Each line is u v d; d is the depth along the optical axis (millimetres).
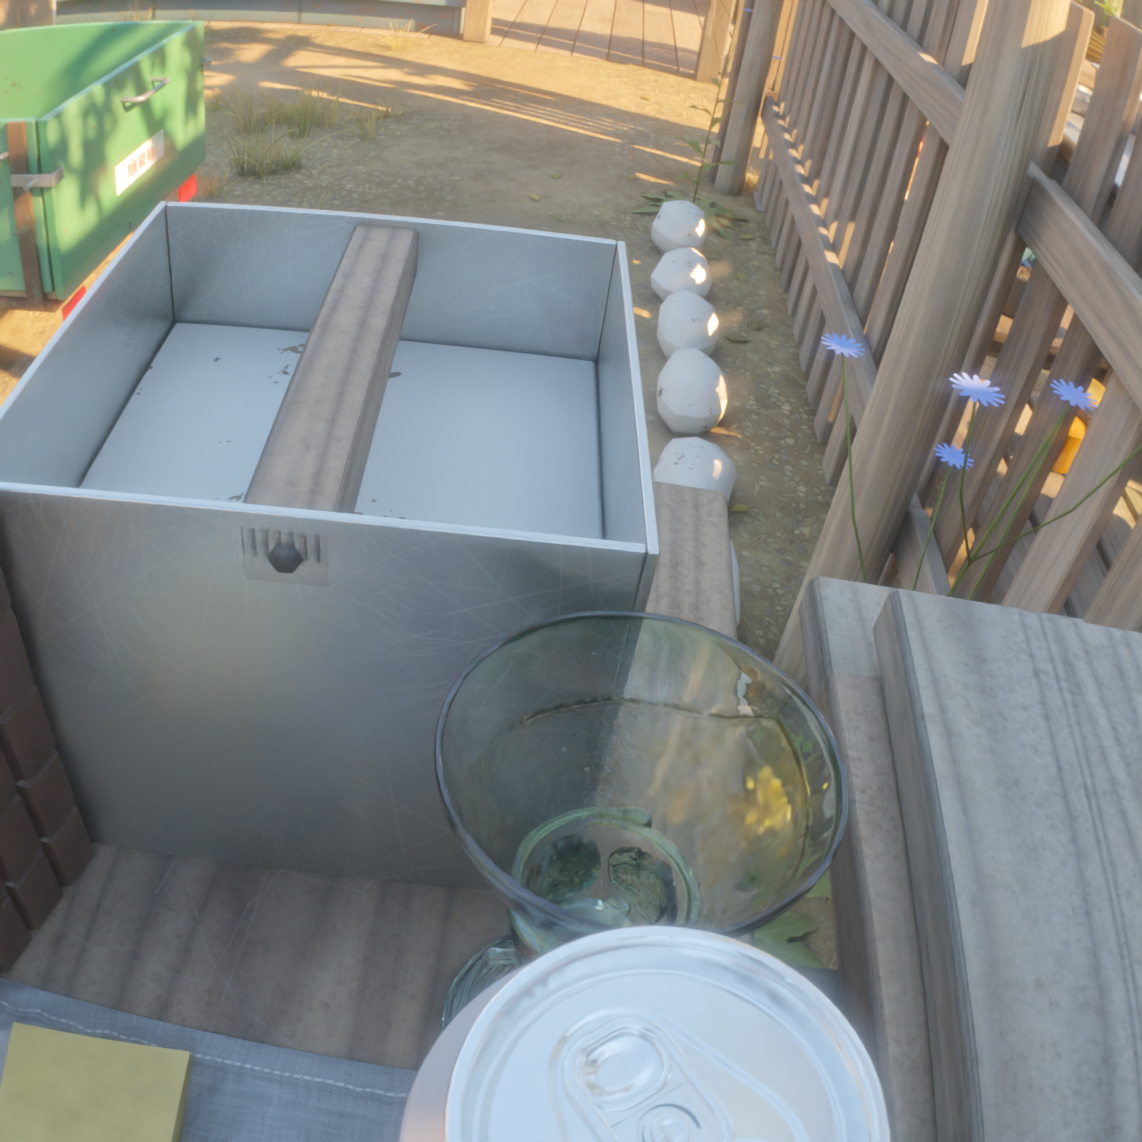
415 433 315
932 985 266
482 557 219
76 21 3820
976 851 283
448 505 292
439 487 297
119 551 218
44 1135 218
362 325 278
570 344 359
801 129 2261
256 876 302
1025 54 816
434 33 3874
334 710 253
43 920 274
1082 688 339
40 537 216
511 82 3430
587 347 359
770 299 2342
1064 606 1203
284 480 224
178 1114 234
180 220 324
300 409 245
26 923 270
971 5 1185
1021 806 297
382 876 306
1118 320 763
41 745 252
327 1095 255
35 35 1664
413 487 296
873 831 314
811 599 435
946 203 954
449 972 288
